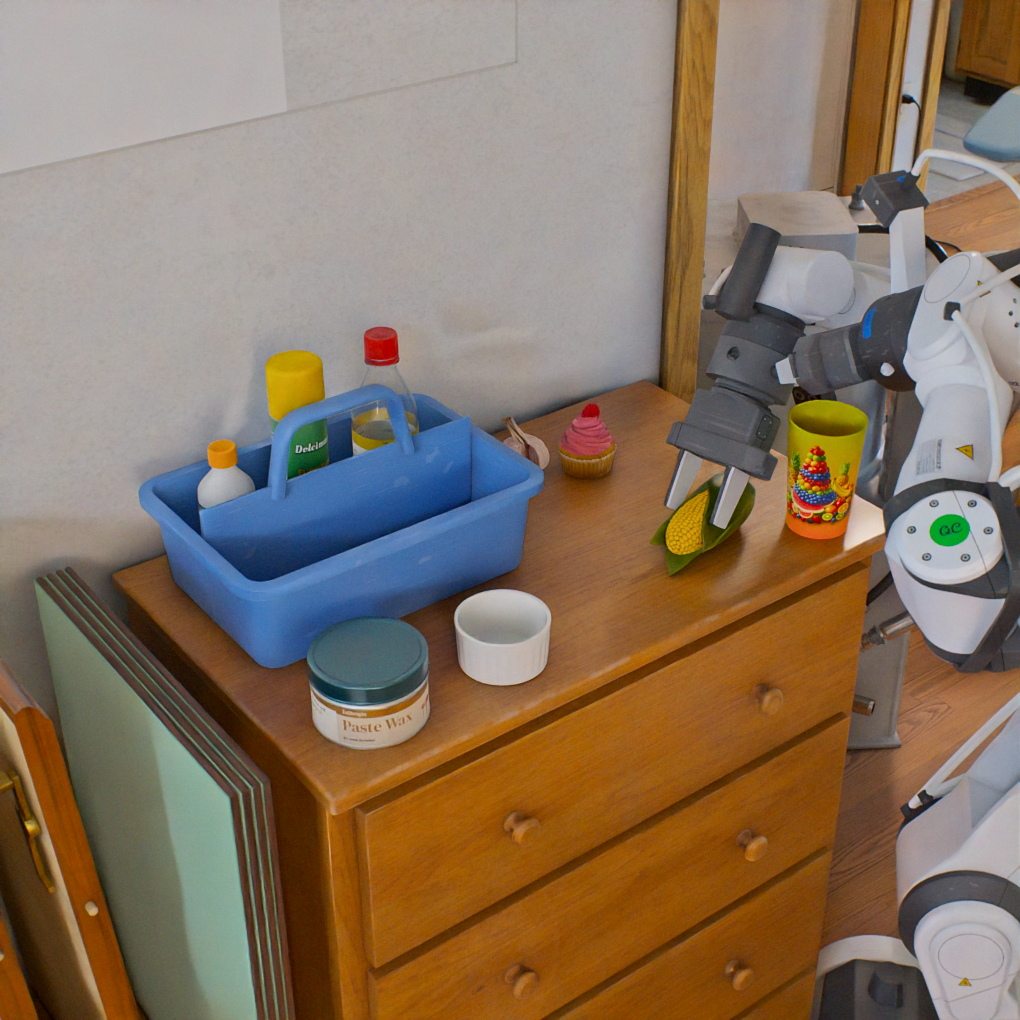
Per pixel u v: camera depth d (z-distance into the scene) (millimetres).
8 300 1456
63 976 1528
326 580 1465
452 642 1521
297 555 1573
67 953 1450
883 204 1385
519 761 1485
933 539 1150
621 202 1874
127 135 1460
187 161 1508
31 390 1508
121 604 1674
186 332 1585
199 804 1342
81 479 1582
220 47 1480
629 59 1790
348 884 1440
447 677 1474
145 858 1534
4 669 1267
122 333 1542
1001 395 1264
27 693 1262
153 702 1379
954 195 5120
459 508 1527
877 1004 2046
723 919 1835
